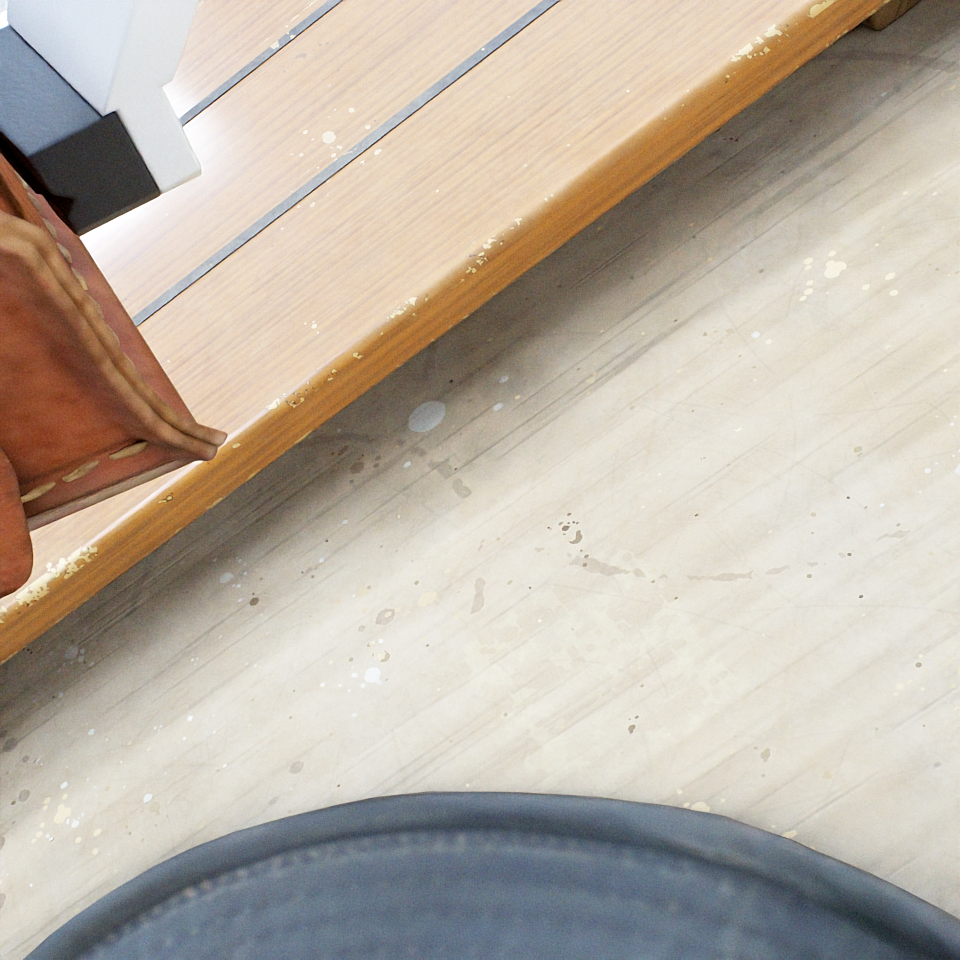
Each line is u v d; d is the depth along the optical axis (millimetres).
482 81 370
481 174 355
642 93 344
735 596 316
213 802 353
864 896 262
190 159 154
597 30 360
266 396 354
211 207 396
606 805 299
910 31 365
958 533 300
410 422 380
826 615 305
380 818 321
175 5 135
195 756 362
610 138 342
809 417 328
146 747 370
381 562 364
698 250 364
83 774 376
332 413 359
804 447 325
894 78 361
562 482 350
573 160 344
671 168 380
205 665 374
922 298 329
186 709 370
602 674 322
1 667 407
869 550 307
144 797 363
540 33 369
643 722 312
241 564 384
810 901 272
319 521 379
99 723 381
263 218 384
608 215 382
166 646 383
